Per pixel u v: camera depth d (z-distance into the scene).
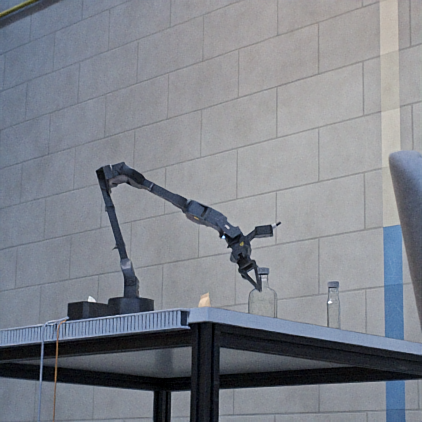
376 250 3.738
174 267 4.425
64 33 5.242
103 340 2.748
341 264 3.833
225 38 4.448
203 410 2.463
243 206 4.214
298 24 4.176
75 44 5.164
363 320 3.726
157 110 4.667
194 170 4.441
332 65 4.021
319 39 4.088
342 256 3.836
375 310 3.698
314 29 4.114
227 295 4.192
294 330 2.709
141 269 4.563
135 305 2.922
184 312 2.522
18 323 5.099
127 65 4.863
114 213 3.021
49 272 5.000
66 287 4.894
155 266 4.506
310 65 4.097
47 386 4.867
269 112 4.203
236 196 4.250
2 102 5.515
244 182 4.232
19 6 5.504
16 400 5.008
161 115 4.643
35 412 4.895
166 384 4.001
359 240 3.796
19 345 2.921
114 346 2.701
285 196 4.071
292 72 4.155
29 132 5.304
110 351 2.719
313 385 3.827
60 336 2.785
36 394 4.912
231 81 4.380
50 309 4.948
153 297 4.482
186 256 4.387
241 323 2.573
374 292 3.714
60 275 4.940
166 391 4.021
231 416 4.071
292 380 3.598
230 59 4.406
